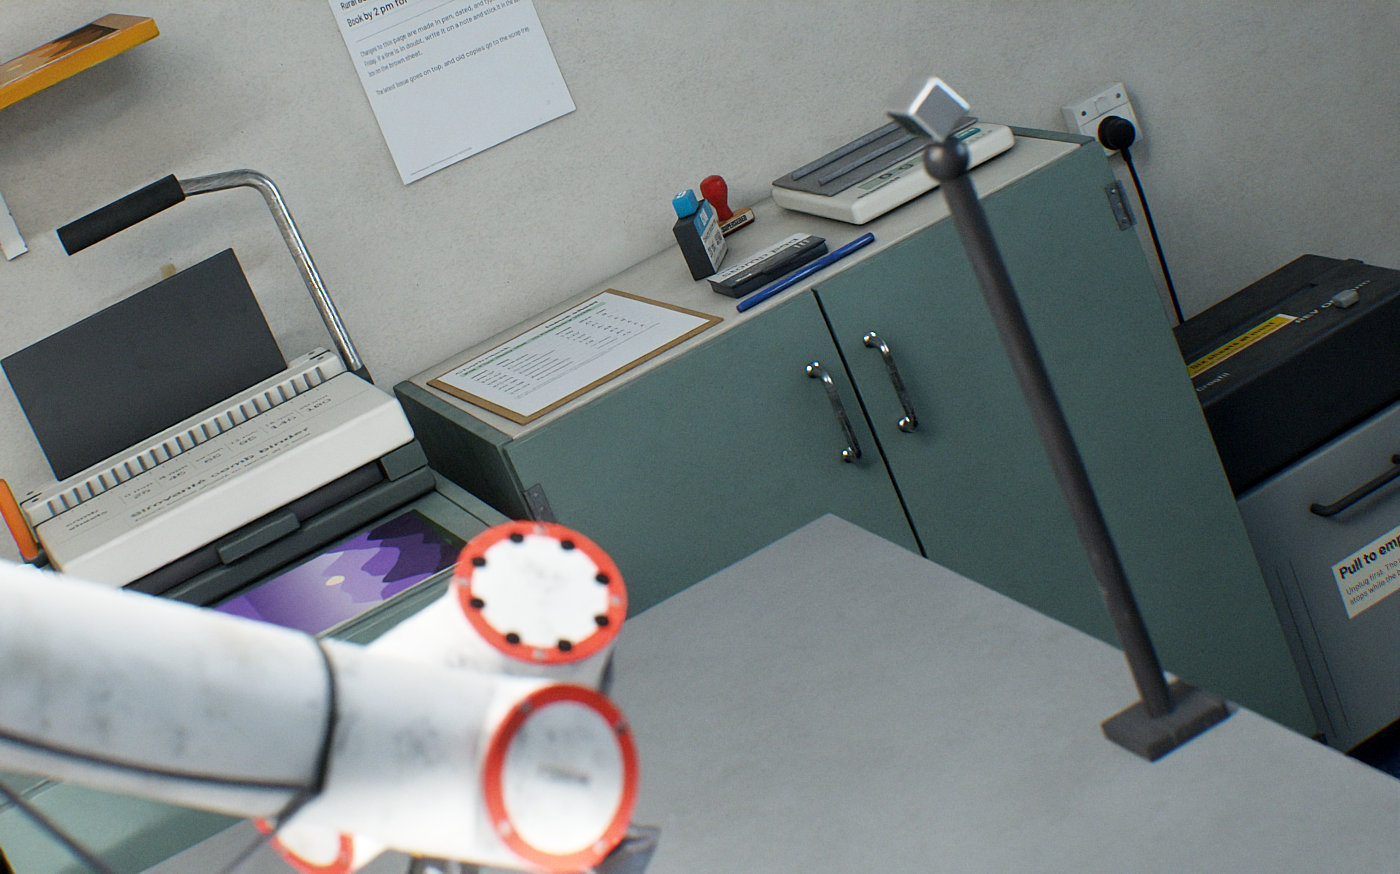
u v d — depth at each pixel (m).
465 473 2.971
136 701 1.061
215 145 3.057
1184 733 1.674
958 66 3.310
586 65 3.174
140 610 1.084
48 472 3.035
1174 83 3.399
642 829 1.379
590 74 3.176
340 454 2.654
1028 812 1.679
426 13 3.112
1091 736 1.738
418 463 2.677
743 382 2.807
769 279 2.901
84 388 2.841
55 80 2.740
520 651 1.289
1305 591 3.169
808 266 2.866
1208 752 1.652
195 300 2.867
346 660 1.137
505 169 3.157
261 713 1.094
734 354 2.801
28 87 2.733
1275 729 1.643
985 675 1.889
